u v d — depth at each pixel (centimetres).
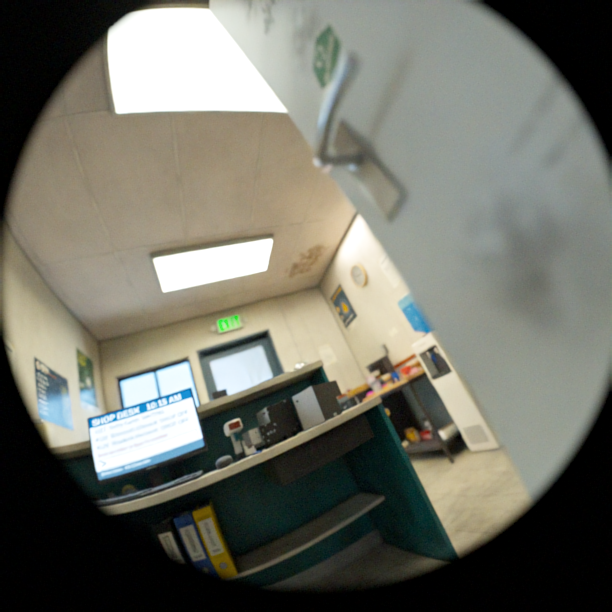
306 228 313.1
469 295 24.4
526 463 21.6
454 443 248.3
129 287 266.3
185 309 345.2
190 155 185.3
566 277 16.6
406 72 24.1
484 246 22.0
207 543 94.8
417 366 266.1
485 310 23.2
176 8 108.9
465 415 200.5
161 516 115.2
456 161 22.3
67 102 122.0
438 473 197.7
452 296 26.3
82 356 257.6
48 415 158.2
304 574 115.1
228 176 213.5
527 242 18.6
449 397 212.3
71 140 139.4
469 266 23.8
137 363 318.9
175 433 114.8
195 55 131.5
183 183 200.9
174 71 133.5
